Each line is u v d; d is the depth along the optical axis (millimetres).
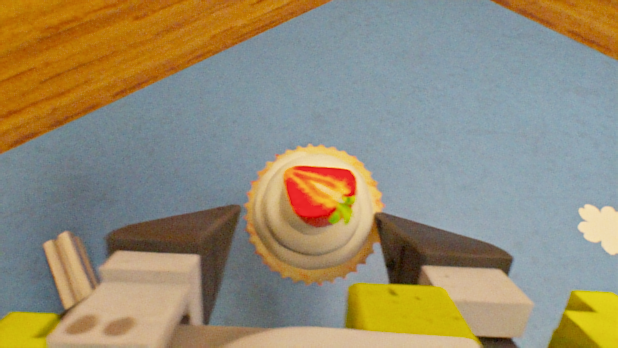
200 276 91
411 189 300
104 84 355
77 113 357
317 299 248
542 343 229
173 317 72
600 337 68
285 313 243
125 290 79
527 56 402
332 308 245
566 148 322
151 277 81
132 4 320
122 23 326
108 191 307
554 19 423
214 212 126
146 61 367
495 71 388
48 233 284
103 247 276
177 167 320
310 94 373
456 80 381
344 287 253
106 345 64
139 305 74
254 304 247
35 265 268
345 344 54
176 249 88
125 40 338
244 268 263
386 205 292
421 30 437
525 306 77
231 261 266
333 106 362
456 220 282
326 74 392
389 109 357
